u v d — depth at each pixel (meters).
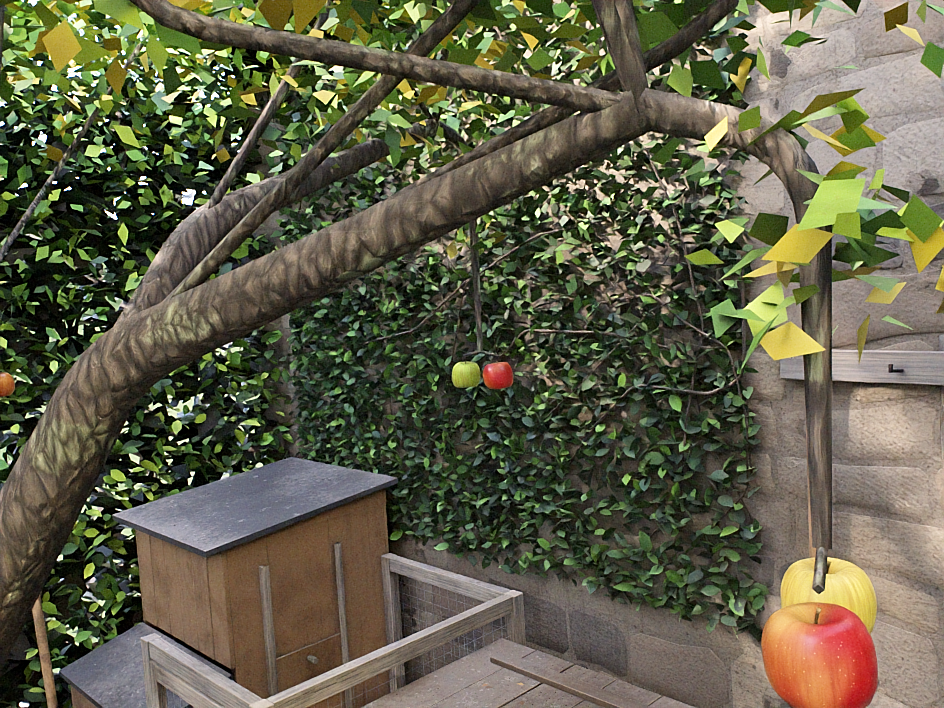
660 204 2.170
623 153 2.211
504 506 2.706
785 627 0.555
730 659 2.193
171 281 1.400
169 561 2.887
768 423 2.047
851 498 1.920
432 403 2.920
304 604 2.820
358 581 2.978
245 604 2.665
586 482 2.458
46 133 3.098
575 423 2.437
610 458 2.349
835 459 1.942
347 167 1.704
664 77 2.107
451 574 2.804
